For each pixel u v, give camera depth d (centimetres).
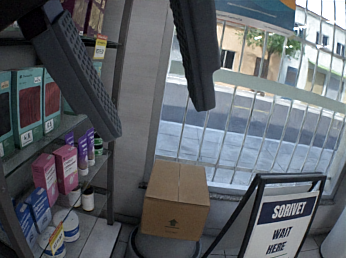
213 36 8.4
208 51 8.9
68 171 60.5
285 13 91.4
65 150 59.8
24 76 32.7
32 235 38.9
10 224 26.4
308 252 113.3
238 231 95.5
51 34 6.5
